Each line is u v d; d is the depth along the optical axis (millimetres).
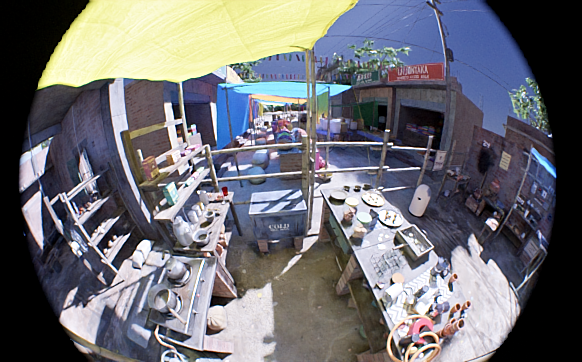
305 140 1806
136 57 282
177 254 1059
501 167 1086
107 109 876
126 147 624
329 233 1703
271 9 351
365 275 779
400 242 938
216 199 1734
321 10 389
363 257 904
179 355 337
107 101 824
